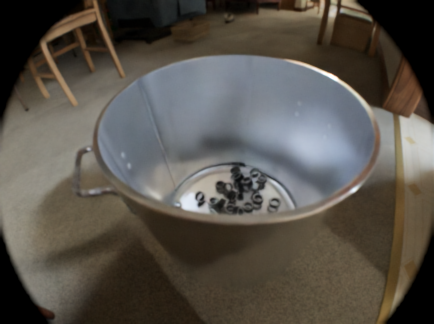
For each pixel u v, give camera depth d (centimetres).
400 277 39.9
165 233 21.9
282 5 301.1
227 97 46.5
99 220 55.4
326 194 35.3
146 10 159.2
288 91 40.0
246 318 38.5
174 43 172.8
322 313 37.8
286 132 46.7
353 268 43.1
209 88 44.3
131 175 34.1
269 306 39.7
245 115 49.7
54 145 81.1
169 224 17.4
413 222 48.8
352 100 27.4
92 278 44.7
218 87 44.5
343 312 37.3
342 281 41.5
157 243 50.3
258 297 41.1
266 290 41.9
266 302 40.3
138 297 41.9
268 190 58.8
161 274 45.2
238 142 57.0
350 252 45.7
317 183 40.8
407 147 69.3
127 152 33.6
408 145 70.0
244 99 46.5
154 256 48.1
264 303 40.2
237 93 45.6
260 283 37.8
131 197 16.8
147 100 37.1
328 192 34.4
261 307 39.7
